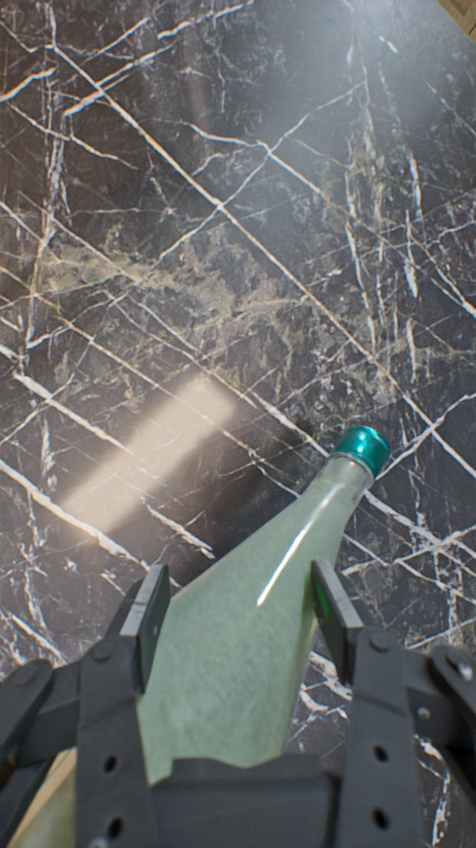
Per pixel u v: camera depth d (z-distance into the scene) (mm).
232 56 248
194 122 251
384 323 257
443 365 258
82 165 252
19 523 265
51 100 250
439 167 252
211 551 265
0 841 58
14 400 260
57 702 71
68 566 266
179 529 265
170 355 259
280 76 249
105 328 258
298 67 249
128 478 263
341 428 261
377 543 265
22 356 259
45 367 259
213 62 249
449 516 264
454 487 262
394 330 257
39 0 247
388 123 250
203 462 262
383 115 250
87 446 262
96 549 266
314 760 56
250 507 264
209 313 257
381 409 260
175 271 256
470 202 253
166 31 248
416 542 265
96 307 257
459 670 70
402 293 256
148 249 255
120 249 255
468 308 256
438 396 259
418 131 250
